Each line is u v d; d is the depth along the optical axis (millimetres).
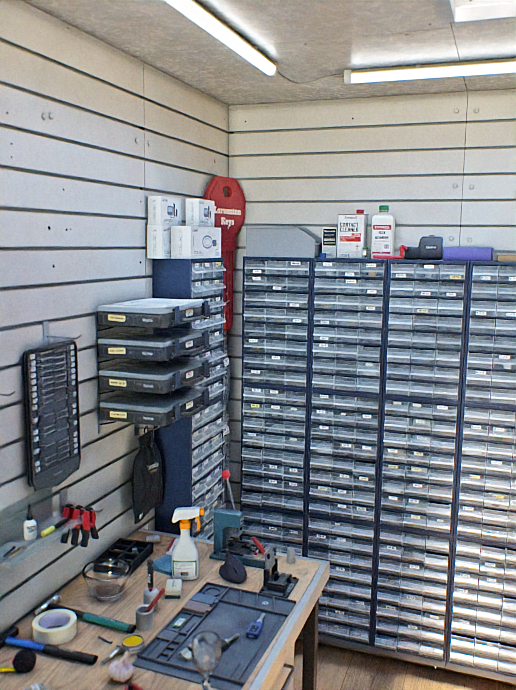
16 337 1756
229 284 2936
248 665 1659
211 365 2598
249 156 2981
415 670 2974
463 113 2650
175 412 2079
